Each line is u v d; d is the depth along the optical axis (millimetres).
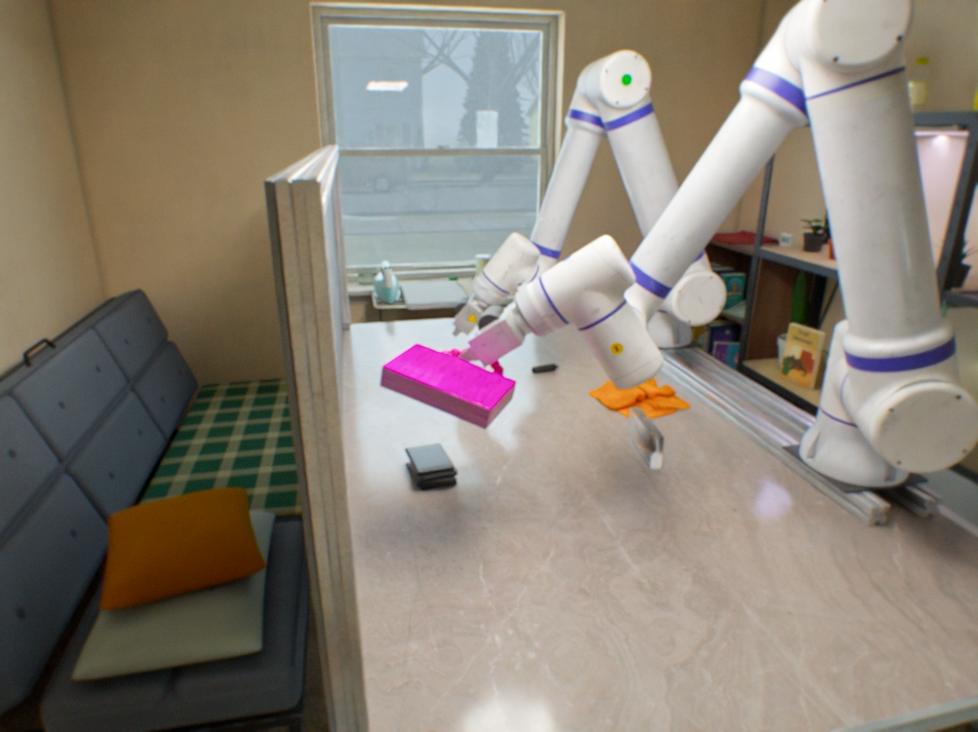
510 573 1020
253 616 1407
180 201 2704
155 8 2445
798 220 2838
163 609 1372
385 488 1268
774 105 1010
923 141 2177
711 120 3075
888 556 1052
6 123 2020
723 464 1357
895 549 1070
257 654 1401
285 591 1599
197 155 2657
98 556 1685
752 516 1170
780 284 2746
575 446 1438
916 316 933
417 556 1062
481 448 1430
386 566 1037
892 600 951
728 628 902
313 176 439
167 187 2674
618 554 1066
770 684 806
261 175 2737
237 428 2475
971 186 1668
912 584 985
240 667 1365
